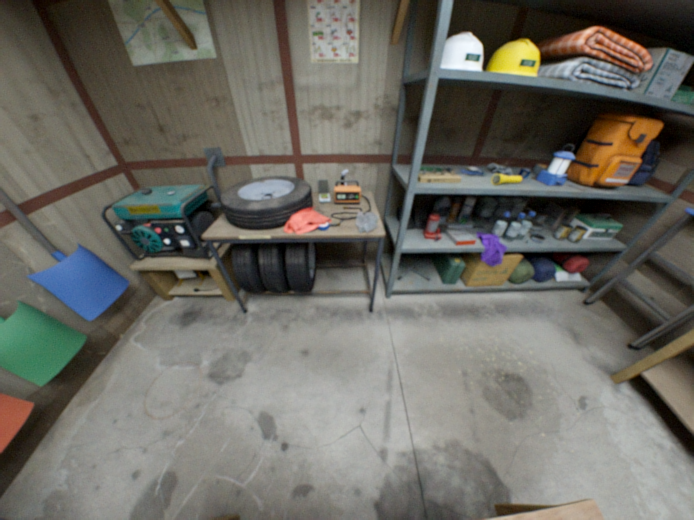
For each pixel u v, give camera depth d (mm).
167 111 1148
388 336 1329
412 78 916
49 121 892
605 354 1188
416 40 979
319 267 1861
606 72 748
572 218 1423
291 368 1170
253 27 935
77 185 1042
